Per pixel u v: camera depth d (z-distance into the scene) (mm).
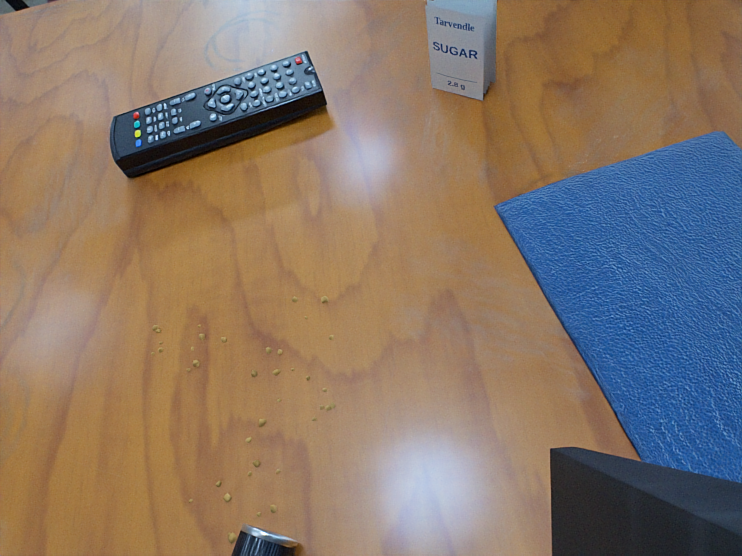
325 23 434
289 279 309
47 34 501
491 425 247
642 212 288
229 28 454
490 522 226
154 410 280
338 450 253
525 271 285
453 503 233
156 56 451
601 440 236
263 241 327
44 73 467
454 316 279
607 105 337
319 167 351
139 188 370
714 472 220
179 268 327
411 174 335
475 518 228
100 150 399
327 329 288
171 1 493
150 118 373
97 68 457
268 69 381
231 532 242
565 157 321
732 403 232
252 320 299
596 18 381
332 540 233
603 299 267
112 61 458
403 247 307
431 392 260
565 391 249
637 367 247
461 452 243
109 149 398
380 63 396
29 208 379
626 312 262
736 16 358
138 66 448
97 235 354
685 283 264
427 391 261
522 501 228
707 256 269
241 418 270
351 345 280
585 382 250
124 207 363
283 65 380
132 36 474
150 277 327
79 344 310
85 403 289
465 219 310
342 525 236
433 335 275
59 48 484
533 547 219
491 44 333
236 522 244
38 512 262
